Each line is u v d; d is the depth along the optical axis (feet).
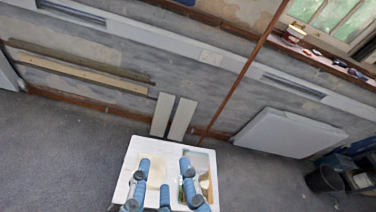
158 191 2.624
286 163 6.061
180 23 2.846
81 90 4.467
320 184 5.158
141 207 0.465
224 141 5.863
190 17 2.705
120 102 4.732
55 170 3.612
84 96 4.722
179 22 2.834
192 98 4.337
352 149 5.769
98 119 4.880
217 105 4.468
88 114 4.882
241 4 2.518
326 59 3.374
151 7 2.672
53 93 4.724
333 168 5.872
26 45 3.342
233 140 5.398
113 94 4.483
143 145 3.103
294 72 3.410
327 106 4.115
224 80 3.769
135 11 2.740
